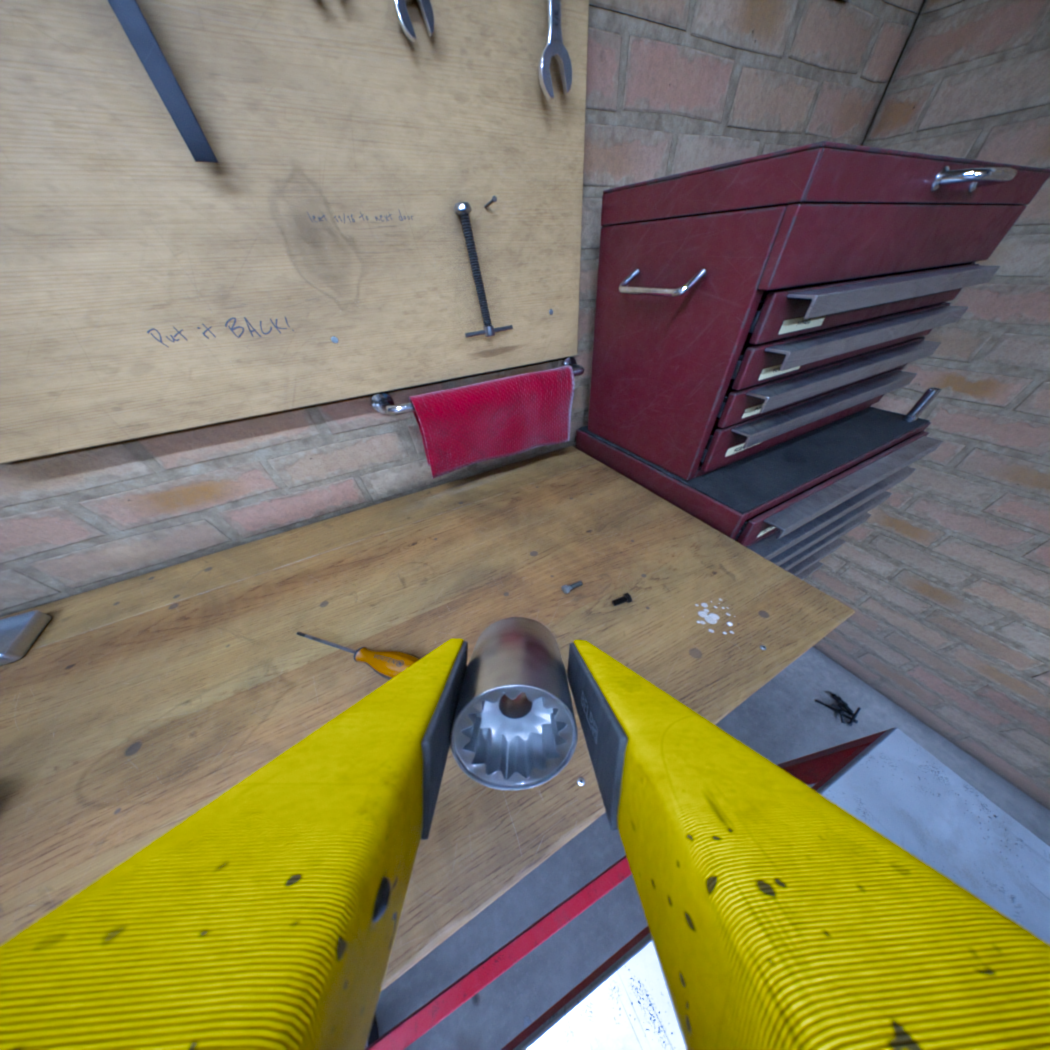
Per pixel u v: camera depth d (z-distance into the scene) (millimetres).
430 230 421
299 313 410
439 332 498
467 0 328
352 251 398
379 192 379
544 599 458
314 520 620
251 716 355
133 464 445
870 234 392
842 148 301
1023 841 331
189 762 324
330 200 365
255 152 323
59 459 409
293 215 359
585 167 484
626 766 54
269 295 388
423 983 738
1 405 343
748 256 367
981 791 951
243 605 472
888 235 409
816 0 494
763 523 537
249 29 283
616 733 56
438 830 278
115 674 399
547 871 864
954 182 382
